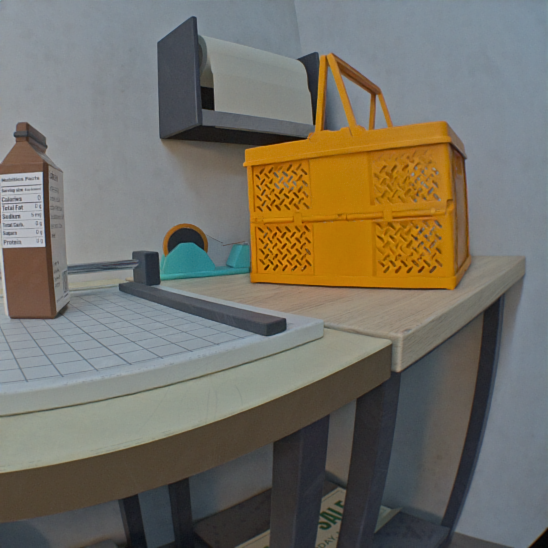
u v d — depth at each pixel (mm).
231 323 368
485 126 762
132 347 317
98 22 871
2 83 752
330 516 840
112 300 520
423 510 814
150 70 941
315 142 642
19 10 768
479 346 769
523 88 667
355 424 427
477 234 792
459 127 821
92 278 845
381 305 469
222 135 1035
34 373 250
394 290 547
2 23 748
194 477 948
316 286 646
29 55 783
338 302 515
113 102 888
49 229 415
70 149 832
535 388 624
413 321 381
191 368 289
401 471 906
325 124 1025
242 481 1035
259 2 1151
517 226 704
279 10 1197
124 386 260
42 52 799
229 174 1052
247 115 884
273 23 1176
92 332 363
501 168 735
